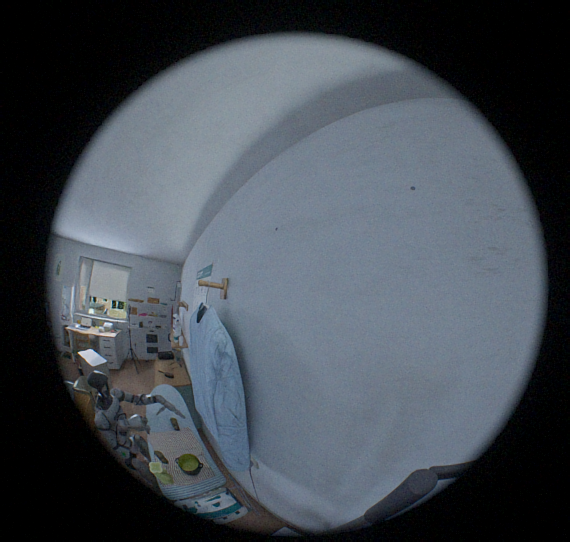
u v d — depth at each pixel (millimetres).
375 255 183
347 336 192
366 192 198
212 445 679
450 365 88
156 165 330
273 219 360
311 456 163
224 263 546
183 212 814
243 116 249
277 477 188
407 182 148
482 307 71
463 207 89
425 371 109
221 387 230
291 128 320
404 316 145
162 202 630
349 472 102
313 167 296
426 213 132
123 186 318
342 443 141
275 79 118
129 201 468
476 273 82
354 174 216
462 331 87
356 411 151
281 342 273
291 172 355
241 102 189
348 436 141
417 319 133
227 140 344
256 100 192
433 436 58
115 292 1374
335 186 243
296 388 230
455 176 87
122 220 630
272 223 359
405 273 152
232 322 423
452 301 104
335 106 210
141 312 1872
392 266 165
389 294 163
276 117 270
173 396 637
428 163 117
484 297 71
